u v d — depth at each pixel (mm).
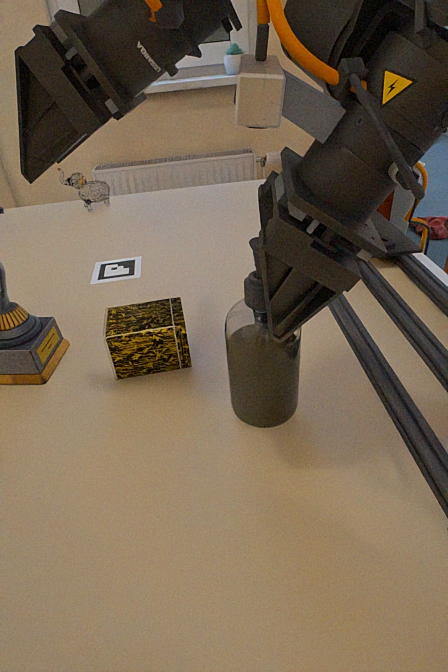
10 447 410
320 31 250
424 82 215
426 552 297
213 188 1053
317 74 232
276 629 266
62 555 318
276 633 265
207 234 809
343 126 244
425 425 364
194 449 390
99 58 305
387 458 363
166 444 397
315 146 262
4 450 408
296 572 293
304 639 261
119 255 765
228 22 320
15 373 482
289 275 289
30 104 316
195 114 1729
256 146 1823
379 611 270
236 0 1563
